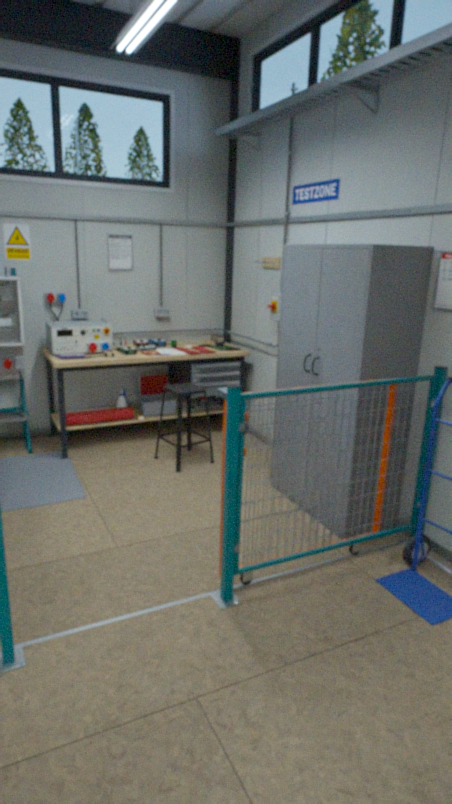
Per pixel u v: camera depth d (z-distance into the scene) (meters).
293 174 4.178
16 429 4.914
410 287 3.004
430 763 1.866
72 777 1.780
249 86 4.642
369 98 3.353
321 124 3.808
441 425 3.077
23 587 2.767
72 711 2.034
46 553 3.082
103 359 4.364
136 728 1.969
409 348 3.122
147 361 4.509
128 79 4.562
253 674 2.239
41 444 4.792
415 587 2.853
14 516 3.495
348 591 2.814
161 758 1.855
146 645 2.385
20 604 2.635
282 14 4.111
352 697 2.137
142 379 5.163
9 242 4.483
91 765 1.823
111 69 4.485
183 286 5.265
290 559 2.825
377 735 1.970
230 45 4.767
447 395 3.018
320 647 2.405
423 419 3.197
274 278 4.577
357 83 3.169
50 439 4.924
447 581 2.927
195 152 4.975
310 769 1.832
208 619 2.567
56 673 2.213
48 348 4.617
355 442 3.128
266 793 1.746
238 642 2.421
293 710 2.067
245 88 4.719
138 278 5.047
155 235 5.012
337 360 3.180
